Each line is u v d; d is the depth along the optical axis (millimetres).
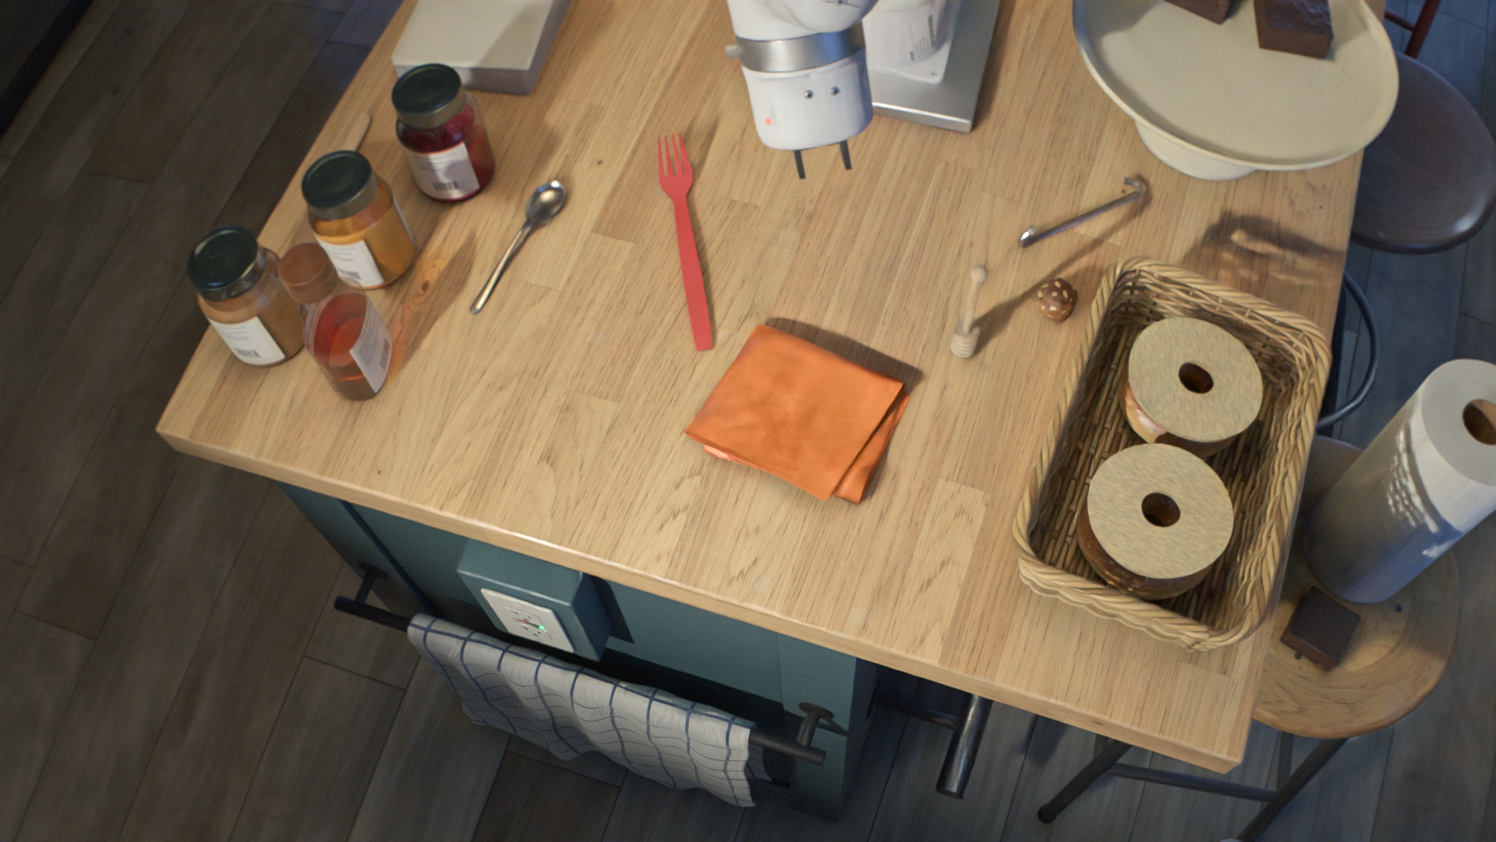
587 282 988
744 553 936
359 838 1795
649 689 1262
